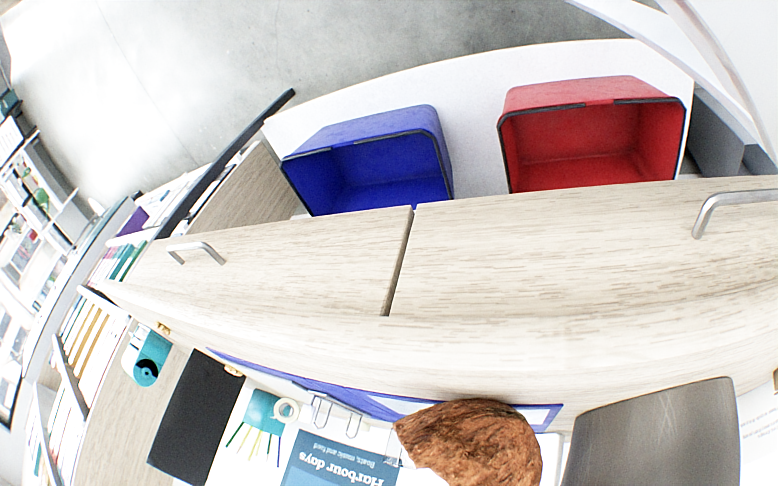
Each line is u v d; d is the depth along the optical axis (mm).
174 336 419
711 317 95
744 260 117
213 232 425
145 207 1635
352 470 561
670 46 154
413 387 195
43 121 1455
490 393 174
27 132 1559
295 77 978
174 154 1425
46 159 1898
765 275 98
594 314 133
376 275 248
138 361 462
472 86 673
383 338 172
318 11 780
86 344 734
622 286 161
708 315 97
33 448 384
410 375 170
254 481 584
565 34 667
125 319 663
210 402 390
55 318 1052
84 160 1738
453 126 770
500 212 246
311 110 823
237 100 1092
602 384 135
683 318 105
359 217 310
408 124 639
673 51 151
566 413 205
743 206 137
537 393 161
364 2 740
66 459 343
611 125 627
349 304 237
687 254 148
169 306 281
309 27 826
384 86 726
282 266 302
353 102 779
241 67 971
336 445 618
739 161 410
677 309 110
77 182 2108
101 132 1411
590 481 135
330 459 594
